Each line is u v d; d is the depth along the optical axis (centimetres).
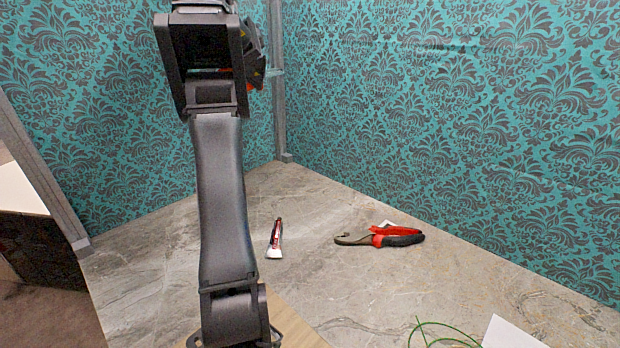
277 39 69.4
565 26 34.7
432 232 58.0
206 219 27.7
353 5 53.7
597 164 37.4
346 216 62.8
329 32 59.9
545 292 45.0
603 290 42.4
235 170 29.4
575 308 42.5
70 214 49.4
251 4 63.7
